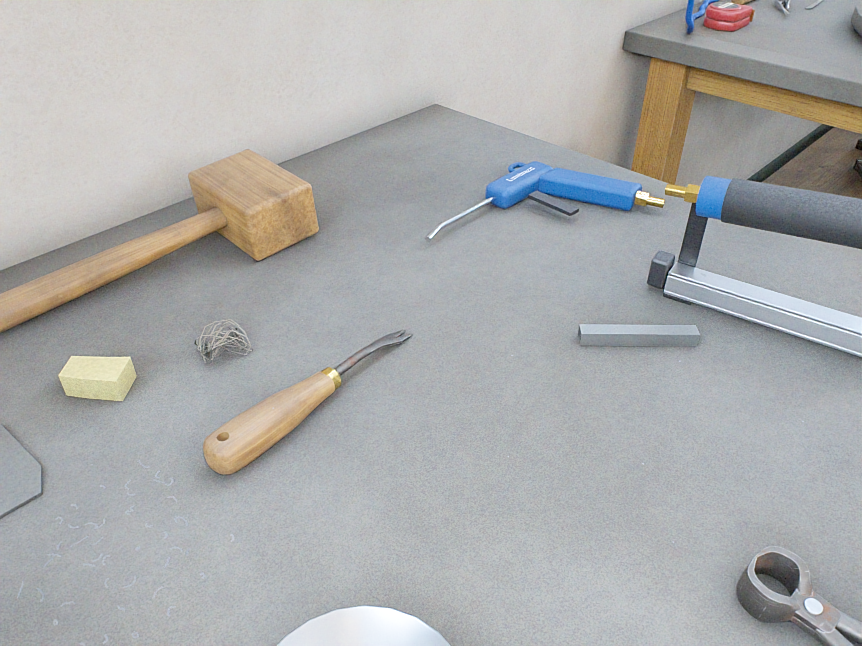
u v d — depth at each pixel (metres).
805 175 2.196
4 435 0.506
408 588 0.414
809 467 0.486
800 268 0.681
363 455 0.495
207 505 0.461
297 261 0.692
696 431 0.512
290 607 0.404
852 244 0.528
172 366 0.569
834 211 0.525
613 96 1.384
